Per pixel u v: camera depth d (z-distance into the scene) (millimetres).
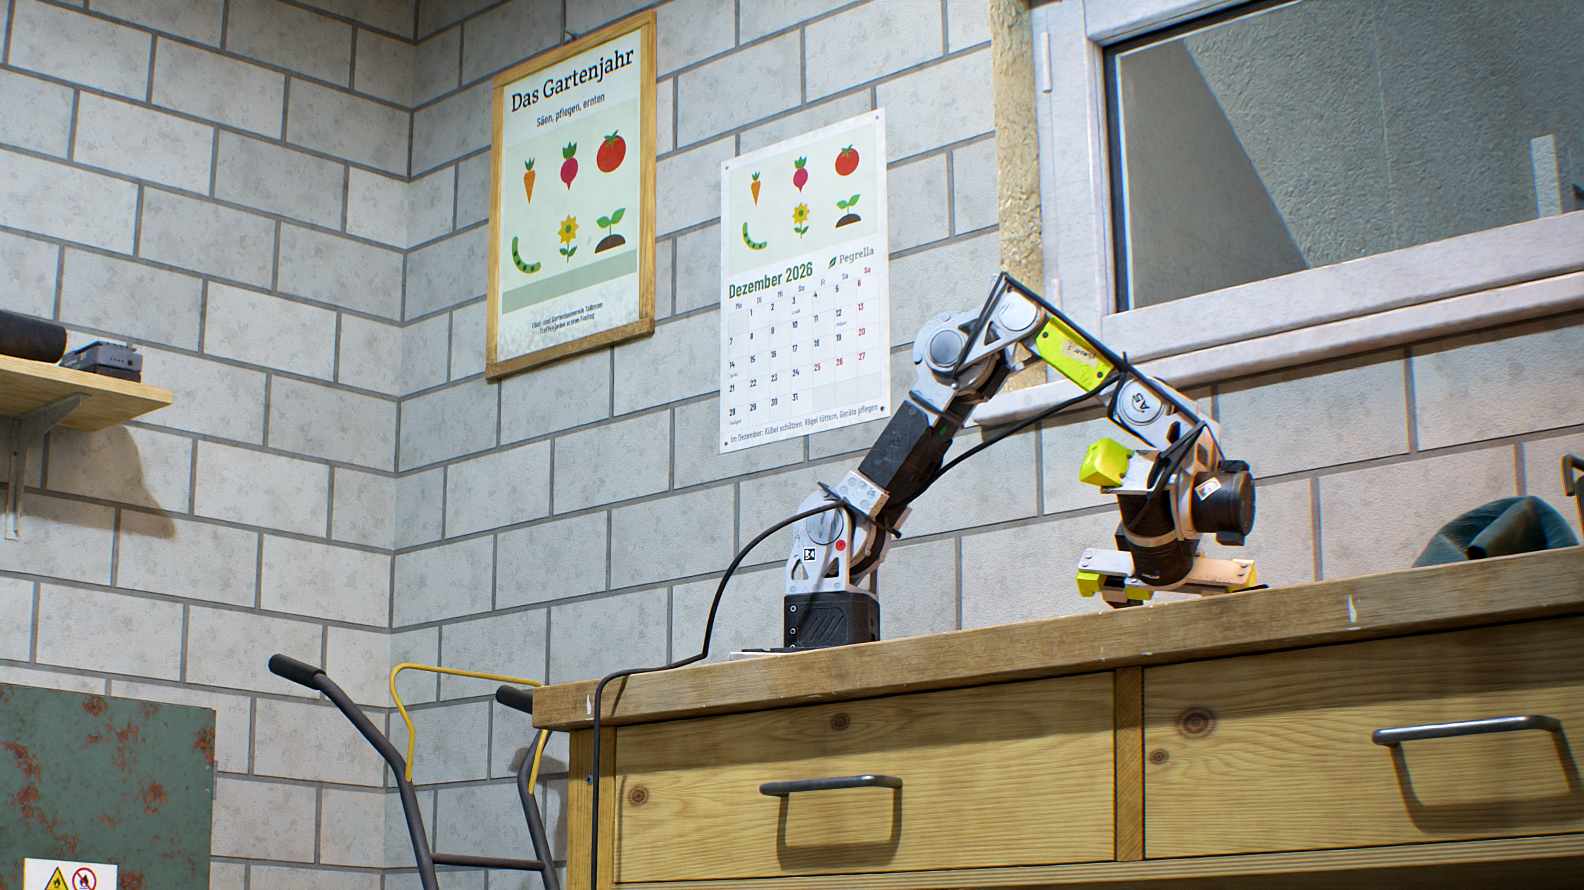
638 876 2089
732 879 2017
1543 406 2142
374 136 3629
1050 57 2763
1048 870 1741
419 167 3651
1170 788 1664
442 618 3460
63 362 3126
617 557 3177
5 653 3102
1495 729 1427
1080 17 2732
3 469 3127
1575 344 2119
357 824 3475
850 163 2920
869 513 2064
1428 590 1483
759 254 3030
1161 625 1652
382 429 3584
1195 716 1655
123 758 2786
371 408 3573
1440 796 1490
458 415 3490
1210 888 1791
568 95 3364
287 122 3515
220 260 3407
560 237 3340
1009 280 2014
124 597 3240
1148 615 1662
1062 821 1737
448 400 3514
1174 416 1923
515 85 3465
